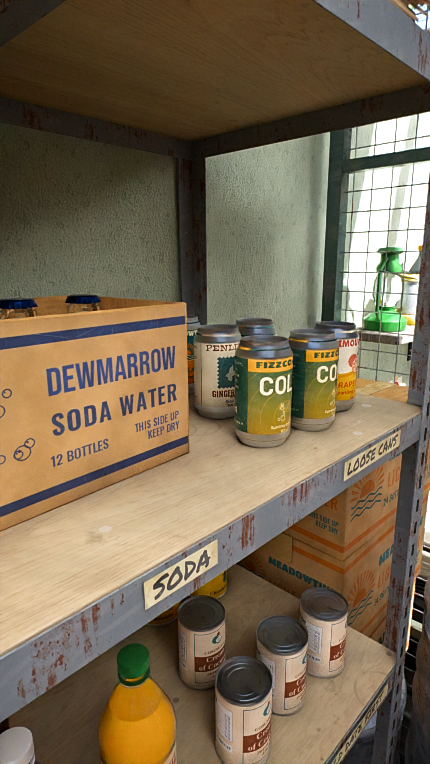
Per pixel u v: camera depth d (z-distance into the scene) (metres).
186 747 0.659
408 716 1.461
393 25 0.448
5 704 0.269
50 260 0.766
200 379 0.639
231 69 0.574
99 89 0.639
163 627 0.875
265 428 0.535
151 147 0.857
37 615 0.291
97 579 0.324
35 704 0.724
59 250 0.775
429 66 0.515
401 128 1.546
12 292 0.731
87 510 0.414
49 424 0.398
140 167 0.859
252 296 1.145
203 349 0.625
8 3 0.386
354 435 0.588
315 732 0.679
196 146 0.914
